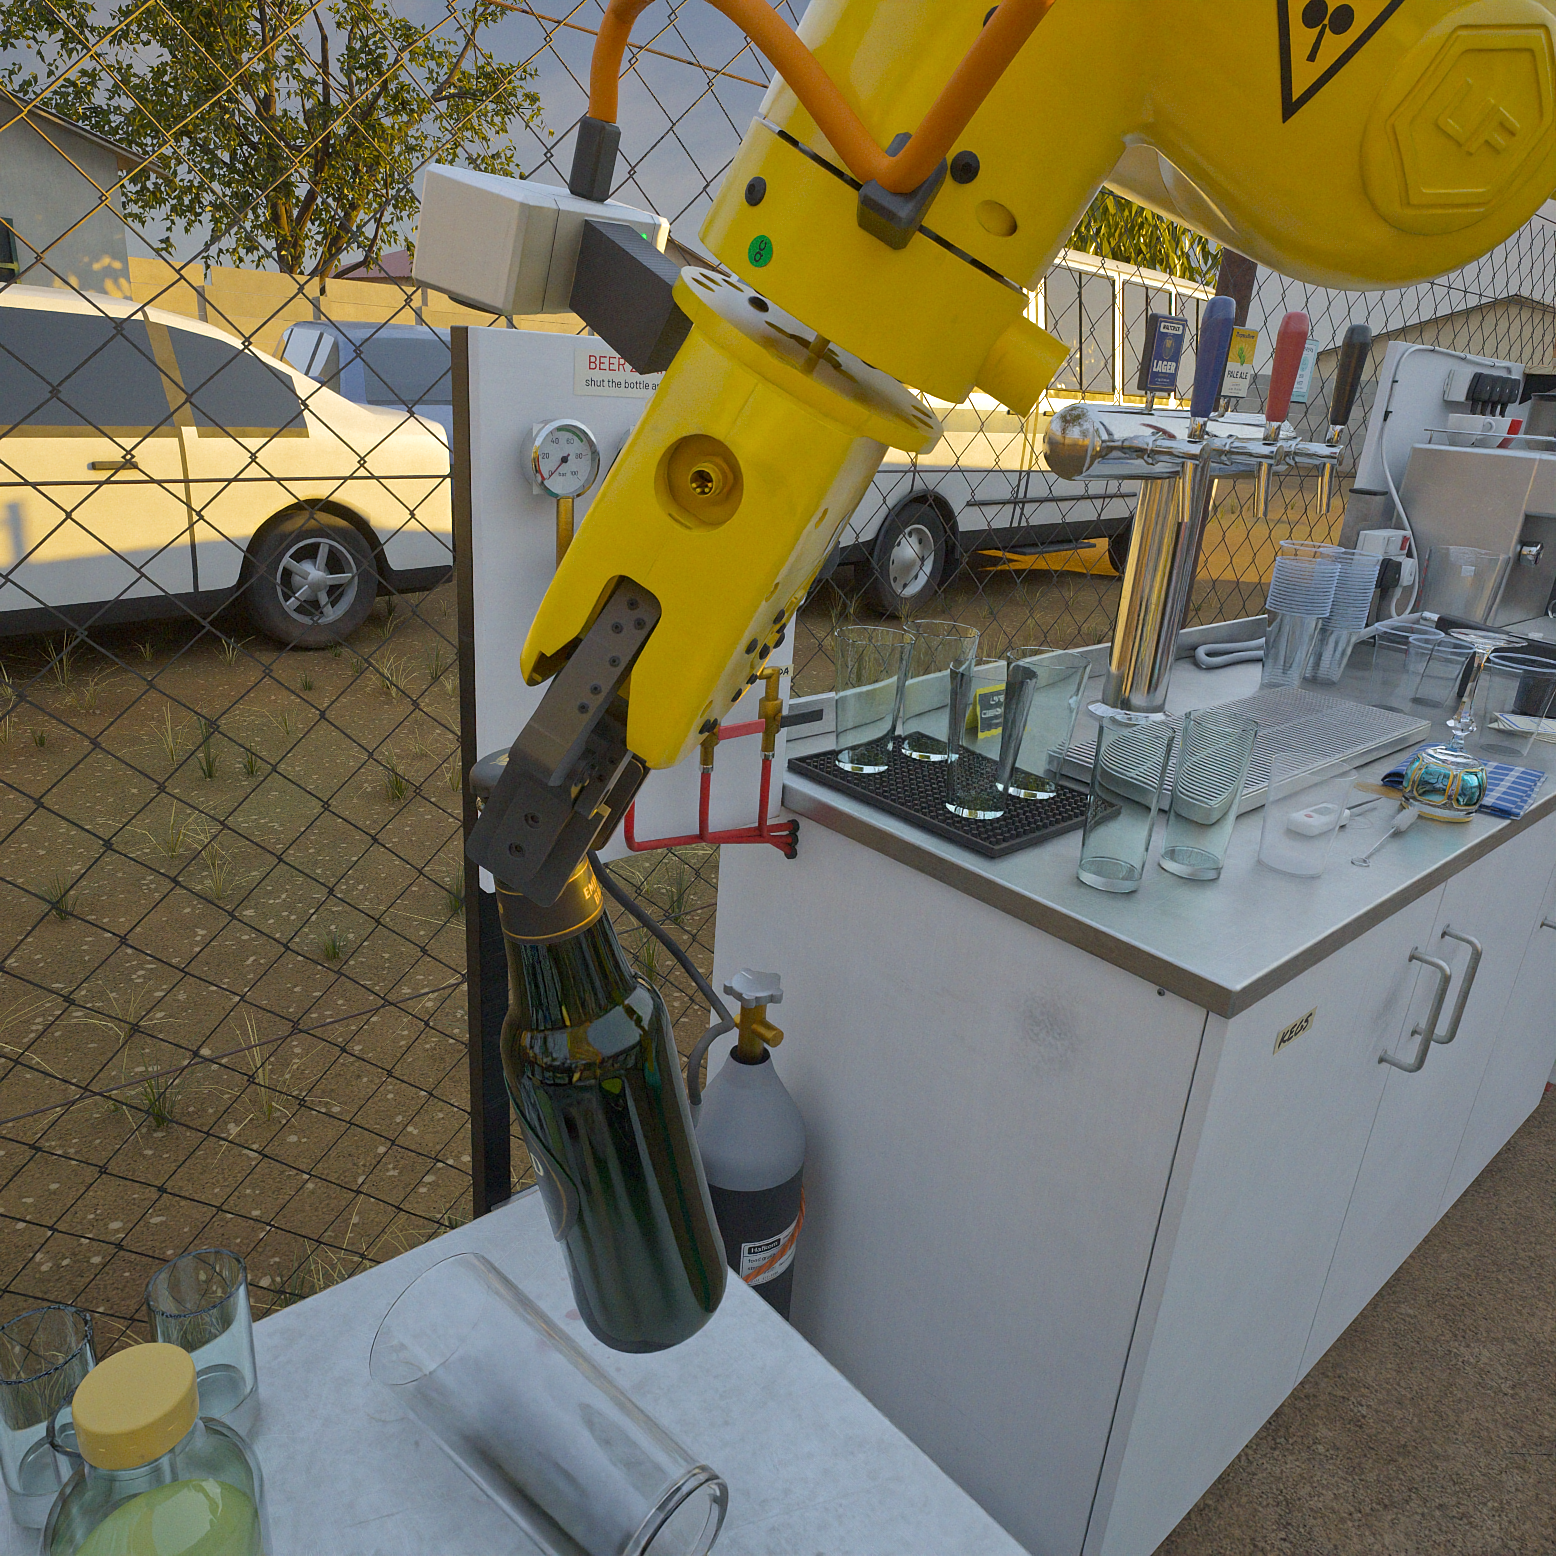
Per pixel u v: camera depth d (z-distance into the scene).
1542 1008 1.814
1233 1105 0.961
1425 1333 1.730
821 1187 1.330
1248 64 0.216
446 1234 0.597
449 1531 0.448
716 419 0.244
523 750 0.266
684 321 0.285
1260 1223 1.121
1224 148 0.229
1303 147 0.225
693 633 0.260
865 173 0.218
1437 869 1.138
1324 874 1.095
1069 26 0.211
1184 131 0.229
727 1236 1.217
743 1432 0.499
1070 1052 1.015
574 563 0.262
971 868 1.051
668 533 0.253
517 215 0.239
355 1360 0.520
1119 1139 0.992
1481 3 0.210
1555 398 2.390
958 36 0.212
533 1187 1.186
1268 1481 1.472
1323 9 0.210
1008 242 0.235
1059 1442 1.111
